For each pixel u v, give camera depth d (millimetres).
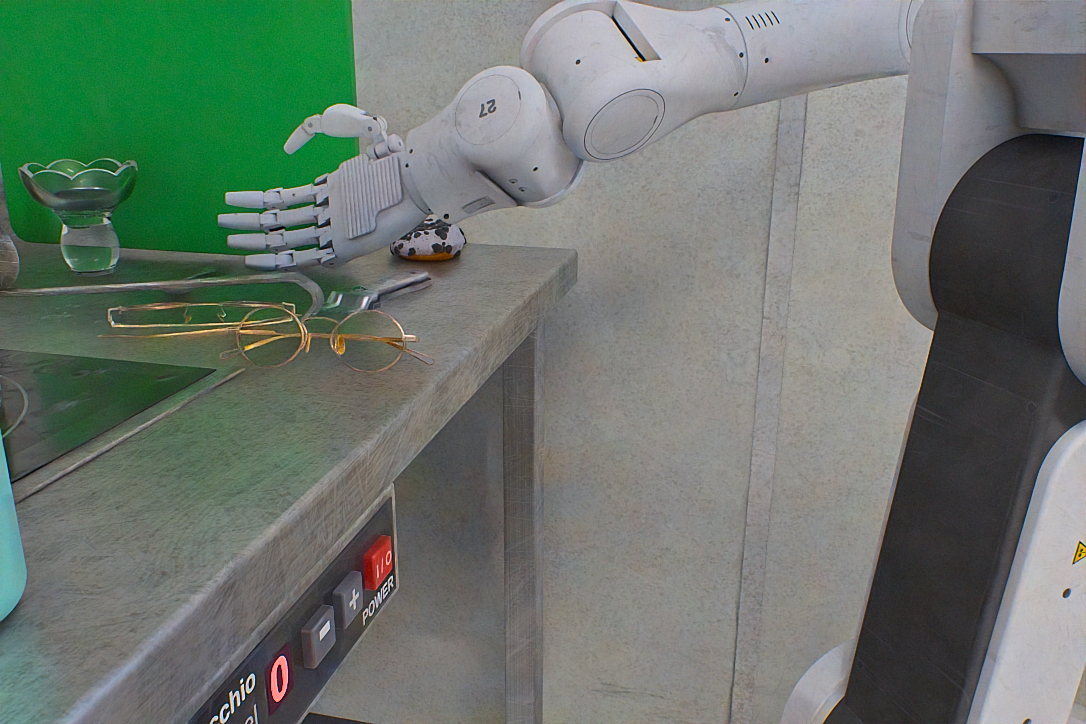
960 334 645
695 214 1081
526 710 1158
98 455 499
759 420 1133
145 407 554
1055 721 659
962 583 639
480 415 1225
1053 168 586
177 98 909
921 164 646
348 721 1434
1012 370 604
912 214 660
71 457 490
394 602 1349
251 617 409
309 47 862
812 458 1135
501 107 665
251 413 559
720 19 706
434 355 667
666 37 677
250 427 538
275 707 438
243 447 511
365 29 1108
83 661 332
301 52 866
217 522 430
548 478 1229
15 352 653
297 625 455
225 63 887
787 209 1051
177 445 513
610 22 686
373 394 591
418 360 656
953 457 648
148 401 564
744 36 703
